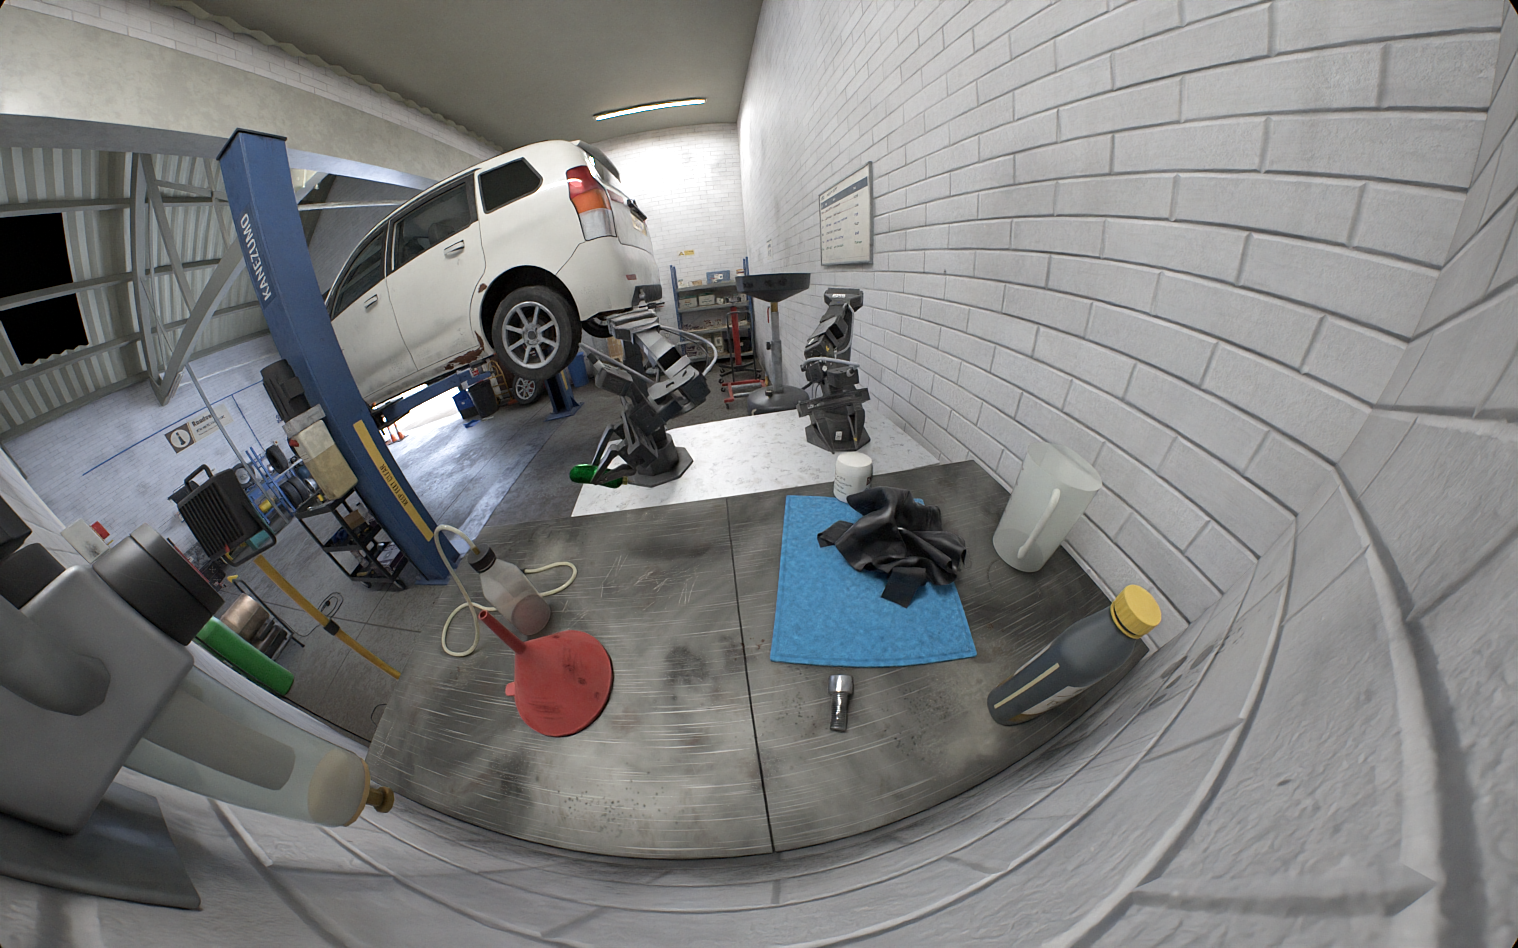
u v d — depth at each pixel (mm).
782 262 2382
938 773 224
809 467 846
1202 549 178
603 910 72
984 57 231
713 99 2386
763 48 1256
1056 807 79
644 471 845
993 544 486
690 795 234
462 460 3021
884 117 617
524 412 4179
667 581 491
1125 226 203
